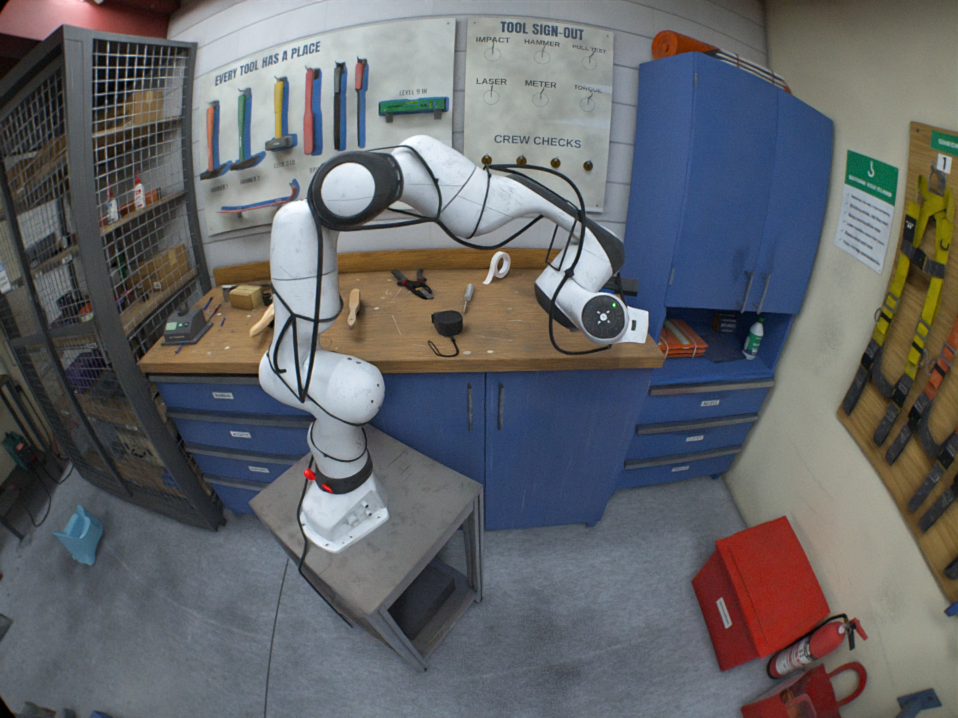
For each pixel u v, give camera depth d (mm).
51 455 1028
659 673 923
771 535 1079
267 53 874
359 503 710
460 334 1040
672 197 1014
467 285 1322
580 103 1135
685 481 1726
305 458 882
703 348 1395
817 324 1088
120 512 1144
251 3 710
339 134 1087
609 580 1305
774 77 718
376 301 1205
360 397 558
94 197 530
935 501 408
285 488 793
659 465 1550
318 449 632
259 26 797
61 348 717
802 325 1178
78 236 501
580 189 1316
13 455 692
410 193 501
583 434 1170
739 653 797
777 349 1302
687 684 852
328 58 950
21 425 866
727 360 1384
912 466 545
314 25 865
